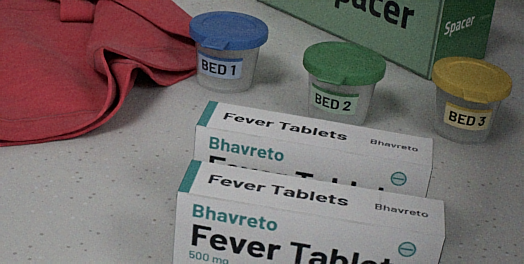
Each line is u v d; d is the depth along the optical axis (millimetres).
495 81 485
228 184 344
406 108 533
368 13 596
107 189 444
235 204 335
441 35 555
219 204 337
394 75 575
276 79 562
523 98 552
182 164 468
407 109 532
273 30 633
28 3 652
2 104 511
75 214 424
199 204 339
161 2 608
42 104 508
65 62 555
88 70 555
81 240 406
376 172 370
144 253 399
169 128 501
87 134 492
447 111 491
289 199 336
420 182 366
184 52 580
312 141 376
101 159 469
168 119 511
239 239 342
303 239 334
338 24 622
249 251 343
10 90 524
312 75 501
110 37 559
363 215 328
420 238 320
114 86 502
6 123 490
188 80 556
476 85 477
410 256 325
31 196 436
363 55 508
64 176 453
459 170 470
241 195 338
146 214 426
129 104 525
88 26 617
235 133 382
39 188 443
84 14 617
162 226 418
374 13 592
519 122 522
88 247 401
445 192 450
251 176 350
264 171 386
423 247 321
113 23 580
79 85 526
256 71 571
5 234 407
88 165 464
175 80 551
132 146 482
